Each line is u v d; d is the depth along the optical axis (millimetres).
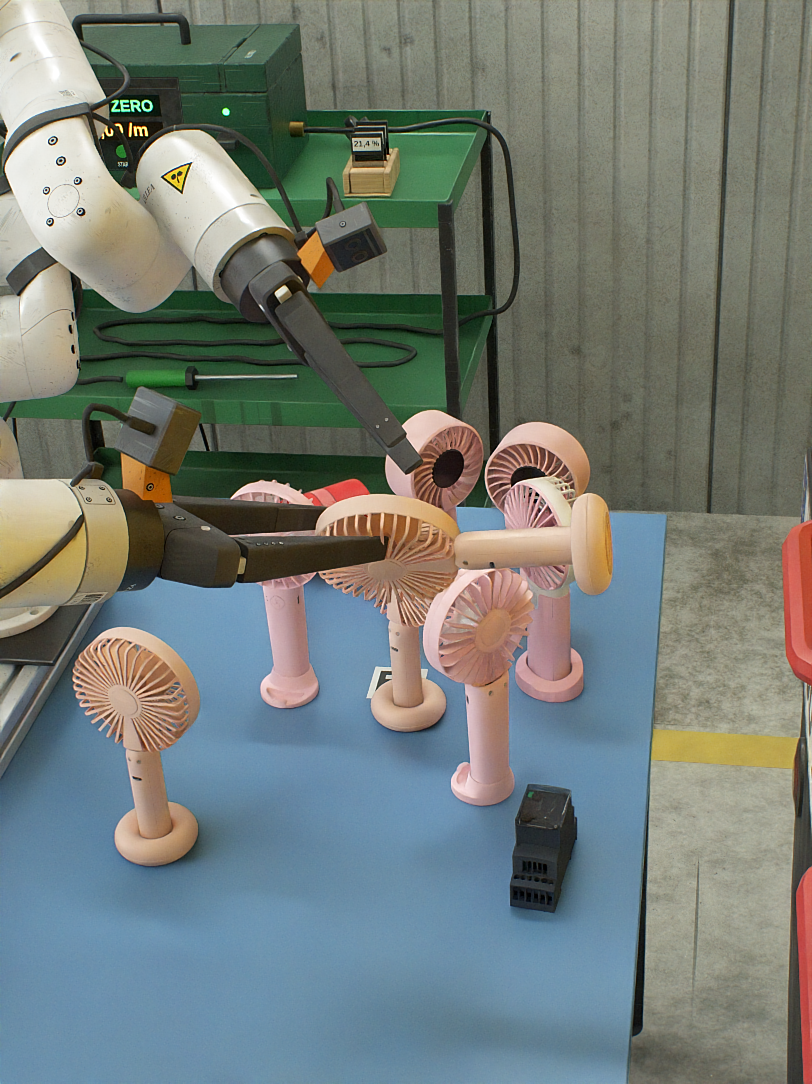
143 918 1300
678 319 3077
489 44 2874
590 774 1422
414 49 2900
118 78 2574
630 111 2892
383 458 3179
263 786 1432
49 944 1281
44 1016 1217
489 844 1352
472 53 2887
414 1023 1192
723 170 2918
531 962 1237
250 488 1441
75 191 1231
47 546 939
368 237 1234
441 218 2428
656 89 2865
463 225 3053
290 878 1330
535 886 1271
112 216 1233
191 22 2942
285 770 1449
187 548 998
